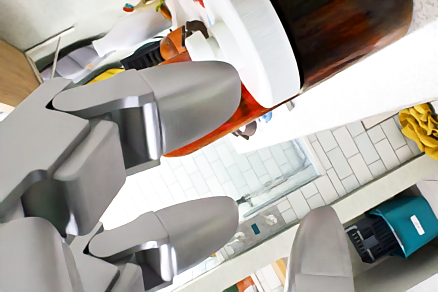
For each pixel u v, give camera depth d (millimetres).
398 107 394
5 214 114
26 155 124
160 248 182
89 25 1748
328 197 2614
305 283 130
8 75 1335
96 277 167
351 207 2567
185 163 3422
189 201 195
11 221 105
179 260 187
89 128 135
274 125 899
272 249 2543
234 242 2542
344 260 136
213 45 316
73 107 139
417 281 2899
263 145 1138
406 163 2611
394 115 2648
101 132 134
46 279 96
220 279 2528
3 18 1376
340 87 490
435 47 304
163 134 152
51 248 103
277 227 2594
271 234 2597
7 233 102
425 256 3178
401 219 2968
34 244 101
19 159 123
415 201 3007
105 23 1808
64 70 1846
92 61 1895
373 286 3149
